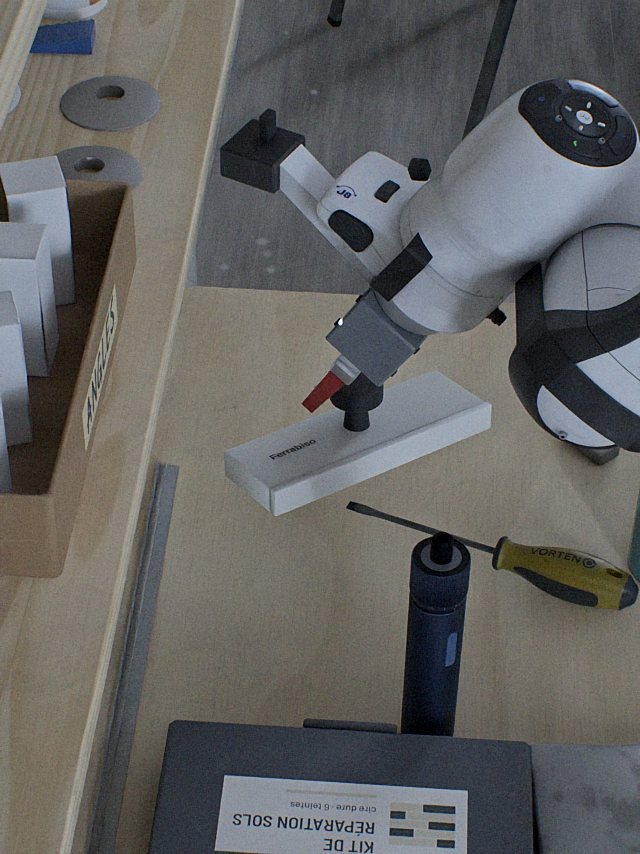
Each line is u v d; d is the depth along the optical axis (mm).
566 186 1073
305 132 3155
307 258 2889
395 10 3469
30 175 929
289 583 1340
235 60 3327
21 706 773
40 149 1084
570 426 1085
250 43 3372
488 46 2972
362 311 1213
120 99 1111
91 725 775
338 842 1117
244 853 1110
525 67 3323
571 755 1205
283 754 1166
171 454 1440
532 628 1310
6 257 878
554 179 1071
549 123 1069
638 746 1222
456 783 1152
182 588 1334
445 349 1540
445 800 1141
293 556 1360
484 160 1093
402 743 1174
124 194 965
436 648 1148
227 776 1153
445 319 1180
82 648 798
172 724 1185
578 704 1260
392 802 1140
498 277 1149
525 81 3287
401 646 1296
